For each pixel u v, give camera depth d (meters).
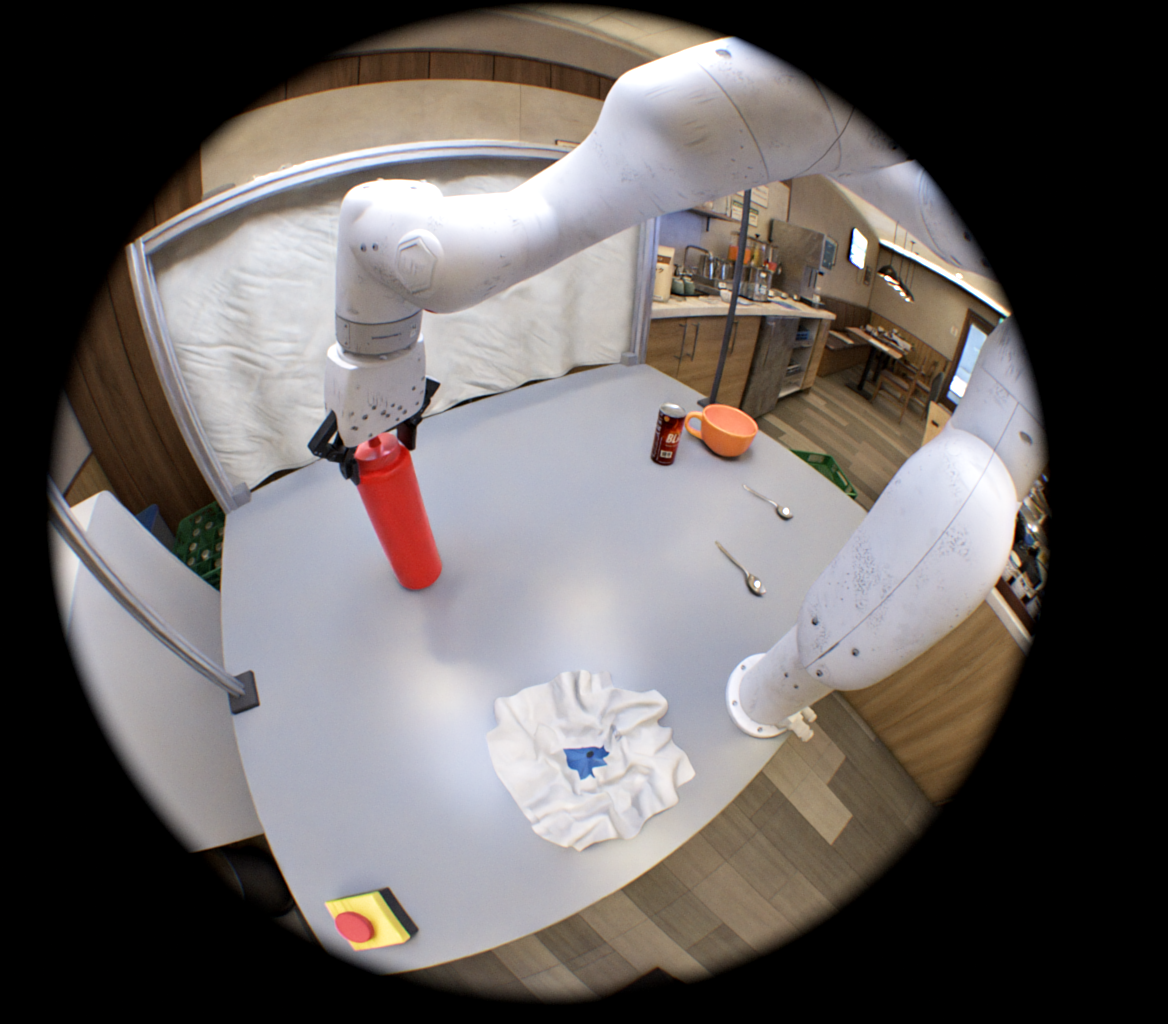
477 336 0.838
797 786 0.785
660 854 0.259
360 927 0.127
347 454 0.333
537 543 0.598
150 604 0.486
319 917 0.146
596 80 0.905
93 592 0.281
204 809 0.340
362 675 0.421
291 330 0.562
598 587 0.538
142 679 0.364
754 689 0.359
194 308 0.386
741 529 0.619
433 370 0.815
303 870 0.194
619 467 0.739
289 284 0.502
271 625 0.455
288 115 0.489
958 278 2.288
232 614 0.455
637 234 0.855
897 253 3.284
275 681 0.389
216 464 0.573
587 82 0.906
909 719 0.681
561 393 0.961
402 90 0.654
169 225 0.216
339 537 0.596
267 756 0.303
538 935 0.491
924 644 0.112
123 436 0.789
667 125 0.081
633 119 0.090
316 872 0.198
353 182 0.438
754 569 0.554
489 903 0.214
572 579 0.548
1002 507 0.067
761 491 0.695
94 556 0.137
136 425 0.828
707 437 0.752
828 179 2.008
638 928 0.493
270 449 0.694
